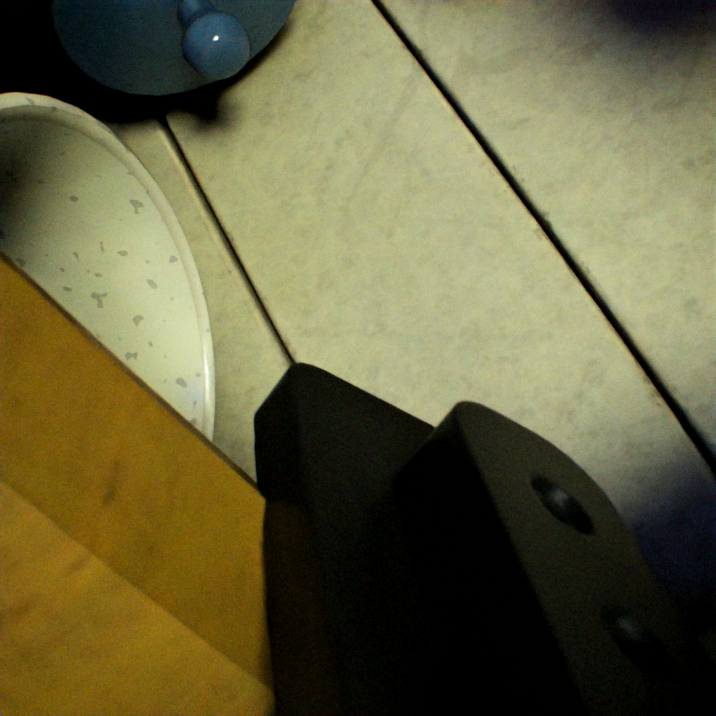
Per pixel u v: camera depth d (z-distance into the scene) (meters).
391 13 0.304
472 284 0.267
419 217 0.279
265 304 0.290
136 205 0.141
